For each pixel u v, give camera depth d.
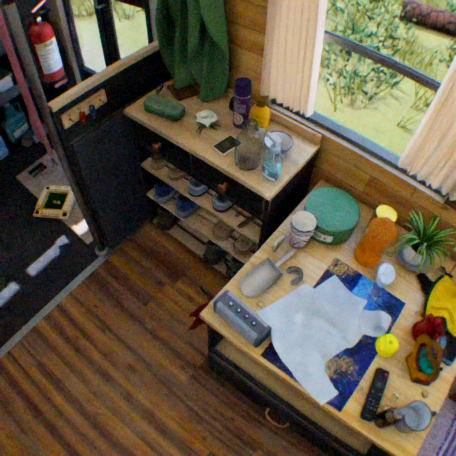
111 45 1.777
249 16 1.154
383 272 1.210
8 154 2.344
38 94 1.135
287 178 1.234
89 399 1.514
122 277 1.858
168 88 1.484
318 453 1.407
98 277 1.854
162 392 1.549
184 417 1.492
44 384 1.536
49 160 2.308
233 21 1.208
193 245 1.932
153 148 1.421
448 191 1.084
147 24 1.511
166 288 1.832
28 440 1.386
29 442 1.382
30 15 1.831
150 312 1.759
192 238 1.955
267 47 1.147
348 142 1.274
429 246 1.155
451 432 1.035
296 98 1.230
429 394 0.984
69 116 1.287
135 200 1.881
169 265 1.904
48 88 2.524
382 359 1.051
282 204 1.358
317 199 1.278
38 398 1.497
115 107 1.465
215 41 1.174
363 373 1.027
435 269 1.226
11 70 2.170
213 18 1.120
